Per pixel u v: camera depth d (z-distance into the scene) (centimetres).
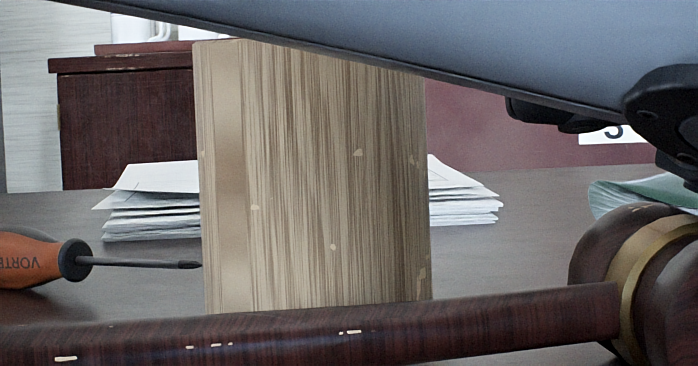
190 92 288.4
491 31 21.9
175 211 81.3
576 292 40.5
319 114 51.2
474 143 149.2
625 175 104.8
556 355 46.4
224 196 52.7
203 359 38.7
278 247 51.7
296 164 51.4
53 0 26.4
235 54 51.7
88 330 38.8
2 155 329.7
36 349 38.3
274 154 51.4
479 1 21.6
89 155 288.4
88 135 288.1
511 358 46.3
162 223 79.4
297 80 51.1
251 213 52.0
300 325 39.3
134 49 294.3
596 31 21.1
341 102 51.3
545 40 21.6
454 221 80.4
